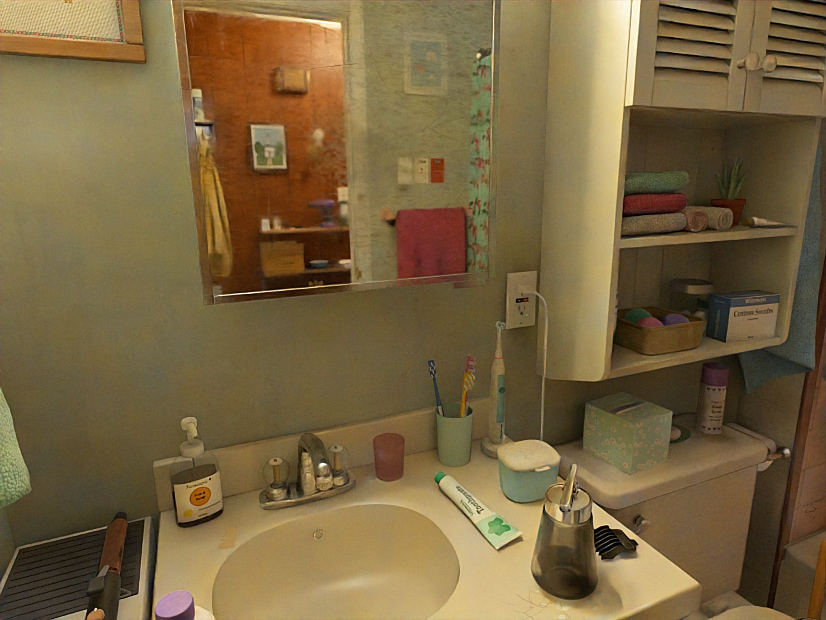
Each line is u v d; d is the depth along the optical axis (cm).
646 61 79.8
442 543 78.7
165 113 74.3
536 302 107.2
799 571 130.6
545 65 96.8
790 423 128.8
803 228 106.0
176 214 77.5
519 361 108.5
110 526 73.6
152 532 82.0
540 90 97.5
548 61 96.9
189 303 80.7
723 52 86.2
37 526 78.7
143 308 78.3
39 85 68.0
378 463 97.7
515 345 107.3
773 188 109.5
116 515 76.8
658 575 68.7
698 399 120.6
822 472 135.2
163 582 68.9
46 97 68.6
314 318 89.2
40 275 72.3
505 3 91.2
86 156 71.6
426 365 99.9
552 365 105.4
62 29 67.4
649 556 72.3
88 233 73.6
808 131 102.3
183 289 80.0
